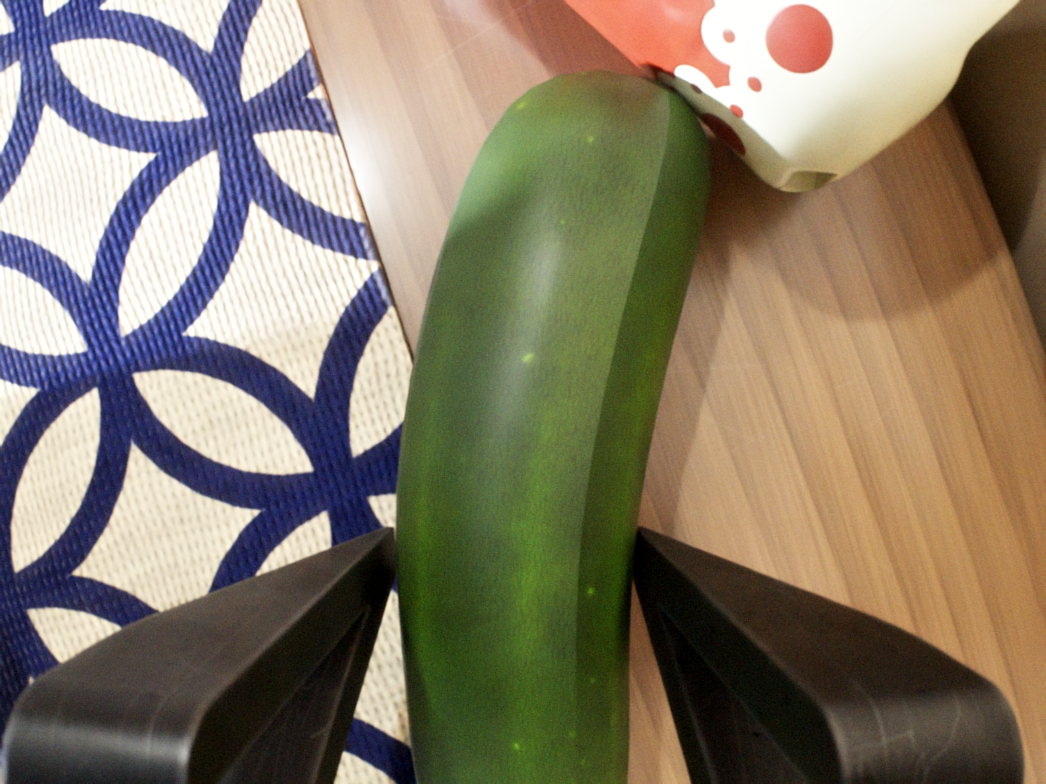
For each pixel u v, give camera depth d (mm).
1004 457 161
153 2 167
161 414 162
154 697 70
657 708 160
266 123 165
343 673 115
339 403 161
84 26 167
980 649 159
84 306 164
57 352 163
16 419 163
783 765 103
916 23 96
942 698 69
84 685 71
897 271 163
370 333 162
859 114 107
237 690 76
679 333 164
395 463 161
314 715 109
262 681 83
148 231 164
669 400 163
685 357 164
